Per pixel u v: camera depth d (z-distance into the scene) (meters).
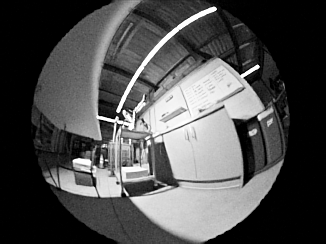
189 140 0.827
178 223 0.142
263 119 0.268
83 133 0.445
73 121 0.246
